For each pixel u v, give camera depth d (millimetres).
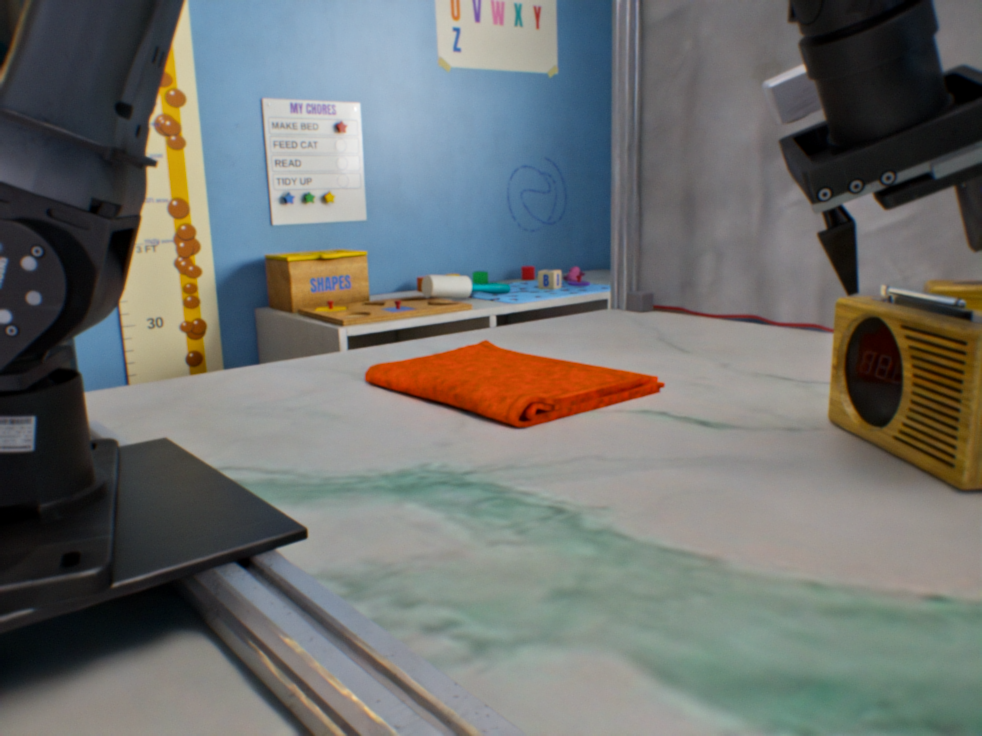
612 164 1178
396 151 2024
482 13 2116
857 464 538
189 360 1782
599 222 2496
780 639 335
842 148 423
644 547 423
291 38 1817
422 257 2119
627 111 1143
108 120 328
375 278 2043
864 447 571
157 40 340
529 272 2267
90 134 325
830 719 285
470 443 601
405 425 650
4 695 310
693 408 679
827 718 286
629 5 1114
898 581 381
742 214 1092
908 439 530
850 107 407
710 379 777
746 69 1053
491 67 2160
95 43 321
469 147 2157
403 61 1997
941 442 501
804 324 1041
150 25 330
